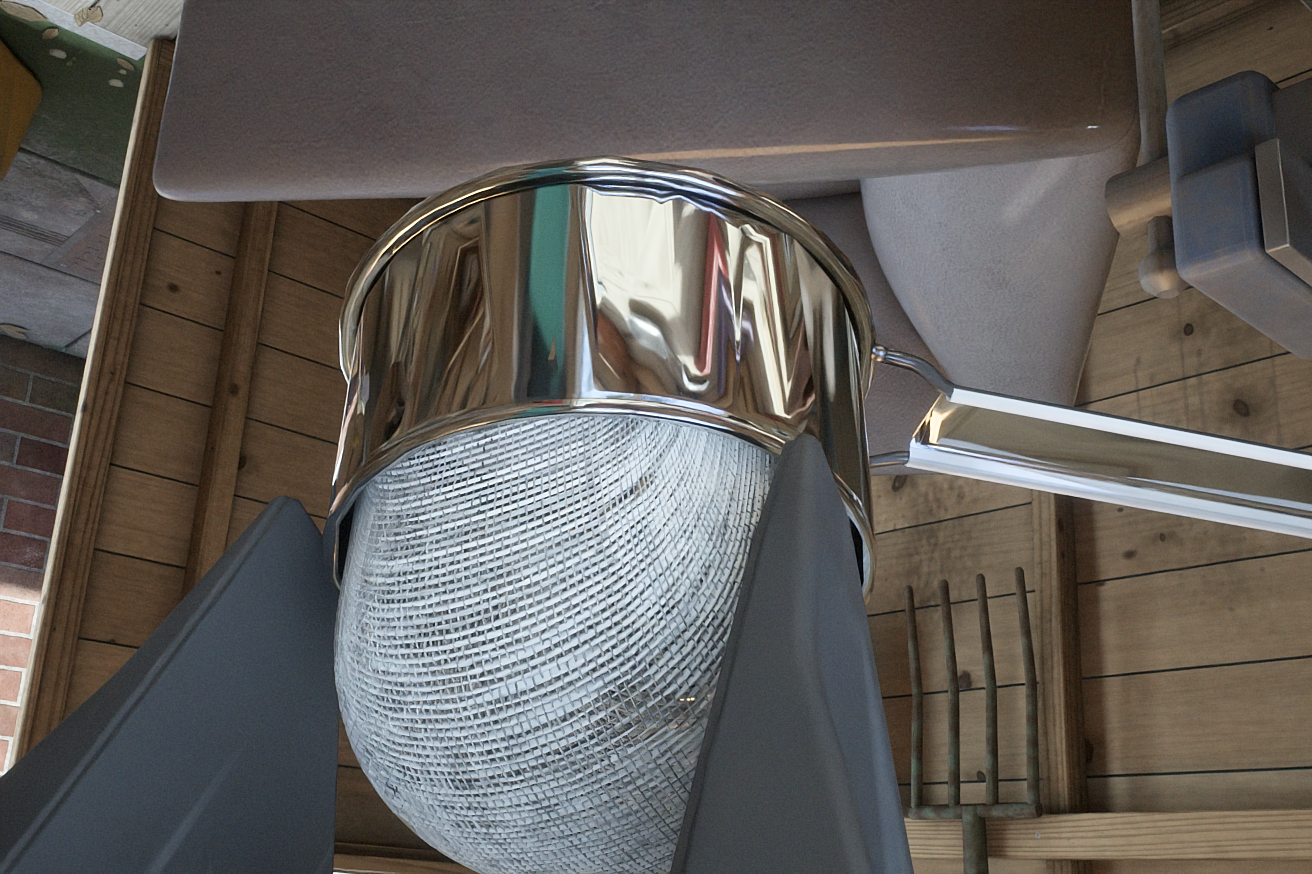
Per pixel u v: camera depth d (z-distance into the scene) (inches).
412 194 38.82
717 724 4.25
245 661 6.00
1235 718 62.88
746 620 4.54
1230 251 17.78
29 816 5.15
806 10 36.37
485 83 37.69
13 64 83.21
